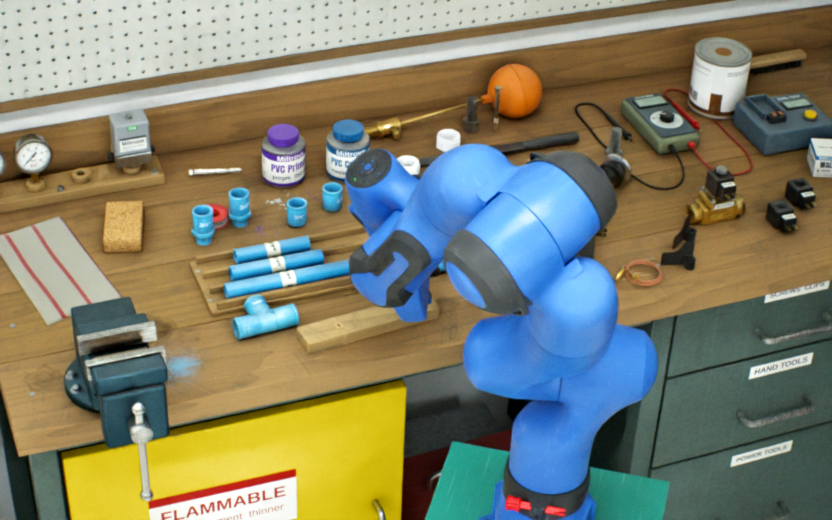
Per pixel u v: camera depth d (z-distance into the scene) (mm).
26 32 2658
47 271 2596
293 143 2780
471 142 2956
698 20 3182
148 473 2242
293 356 2451
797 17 3239
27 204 2737
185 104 2858
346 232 2687
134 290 2568
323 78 2949
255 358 2444
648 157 2937
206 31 2782
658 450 2867
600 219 1877
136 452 2442
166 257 2642
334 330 2472
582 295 1880
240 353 2452
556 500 2238
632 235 2736
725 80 3000
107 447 2425
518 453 2229
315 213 2757
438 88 3025
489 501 2423
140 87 2792
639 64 3163
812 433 3006
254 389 2393
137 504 2503
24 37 2661
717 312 2719
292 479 2591
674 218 2781
